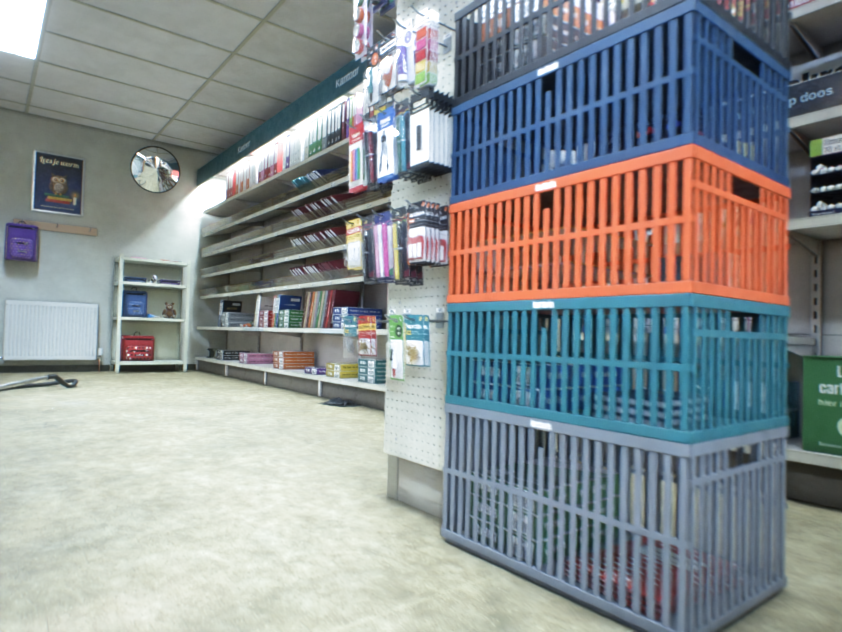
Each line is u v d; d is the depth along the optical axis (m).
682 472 0.899
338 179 4.211
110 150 6.262
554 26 1.254
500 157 1.247
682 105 1.306
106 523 1.409
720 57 0.969
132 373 6.011
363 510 1.569
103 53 4.481
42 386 4.471
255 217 5.655
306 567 1.179
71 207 6.026
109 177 6.255
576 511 1.053
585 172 1.066
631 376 1.407
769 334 1.081
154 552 1.236
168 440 2.474
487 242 1.356
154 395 4.107
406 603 1.033
